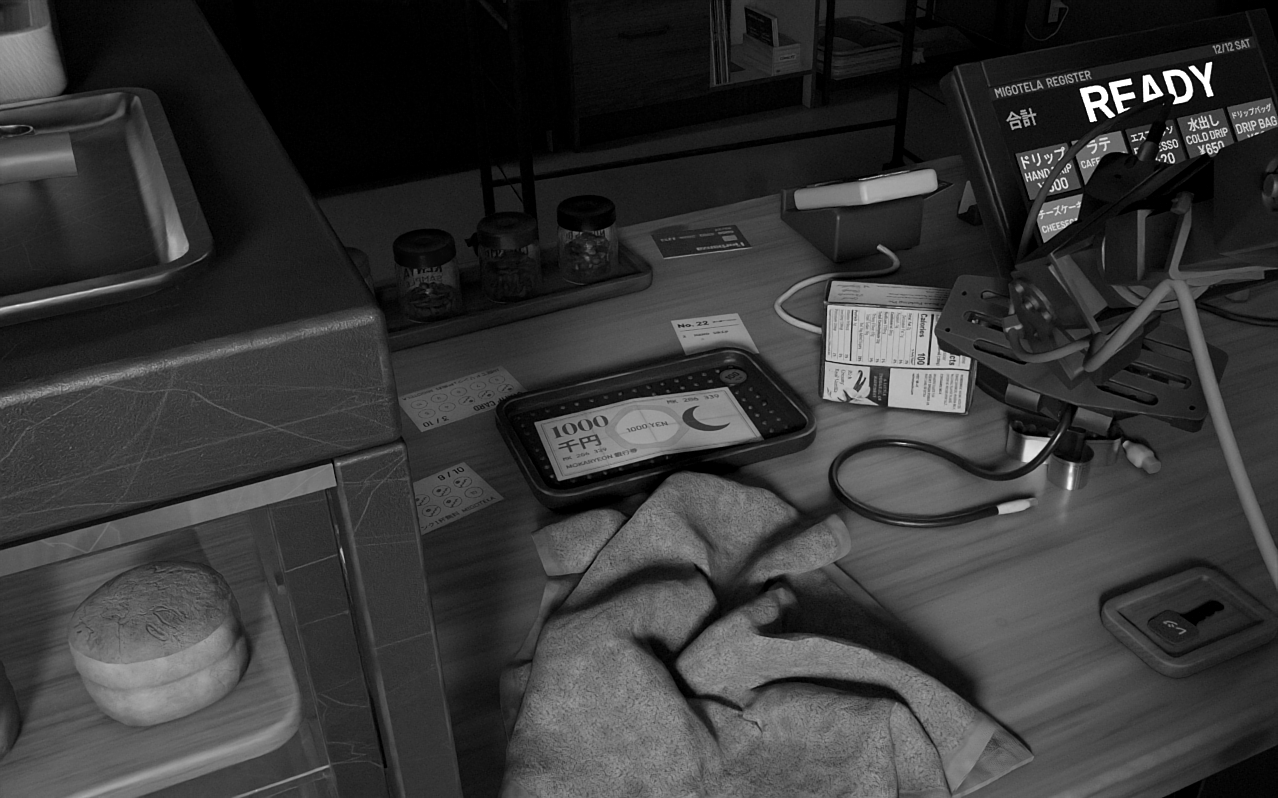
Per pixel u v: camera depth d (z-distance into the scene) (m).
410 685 0.393
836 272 1.076
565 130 3.867
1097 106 0.786
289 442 0.331
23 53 0.465
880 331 0.859
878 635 0.683
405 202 3.546
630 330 1.009
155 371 0.305
